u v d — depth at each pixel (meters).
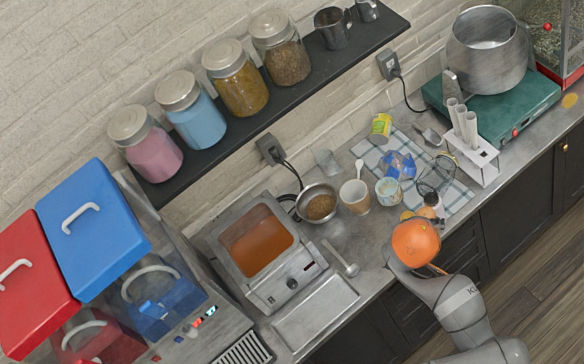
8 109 1.177
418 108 2.321
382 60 2.061
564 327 2.761
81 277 1.131
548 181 2.558
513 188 2.330
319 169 2.178
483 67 1.971
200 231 1.926
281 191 2.131
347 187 2.025
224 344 1.755
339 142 2.222
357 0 1.727
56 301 1.100
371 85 2.165
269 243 1.886
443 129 2.260
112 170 1.517
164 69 1.477
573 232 3.031
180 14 1.414
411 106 2.328
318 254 1.856
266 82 1.683
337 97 2.068
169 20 1.403
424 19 2.156
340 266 1.960
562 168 2.565
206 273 1.630
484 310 1.552
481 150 2.028
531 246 2.996
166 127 1.587
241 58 1.476
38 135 1.281
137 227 1.206
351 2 1.844
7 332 1.059
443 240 2.150
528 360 1.484
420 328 2.497
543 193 2.600
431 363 1.432
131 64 1.389
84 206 1.189
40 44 1.162
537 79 2.270
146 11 1.333
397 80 2.252
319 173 2.168
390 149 2.216
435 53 2.323
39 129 1.272
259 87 1.579
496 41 2.231
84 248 1.170
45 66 1.198
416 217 1.677
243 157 1.898
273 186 2.087
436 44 2.293
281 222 1.842
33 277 1.131
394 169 2.120
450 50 2.012
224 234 1.825
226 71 1.456
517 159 2.174
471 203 2.079
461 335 1.527
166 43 1.435
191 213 1.858
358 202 1.966
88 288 1.127
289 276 1.805
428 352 2.712
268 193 1.888
